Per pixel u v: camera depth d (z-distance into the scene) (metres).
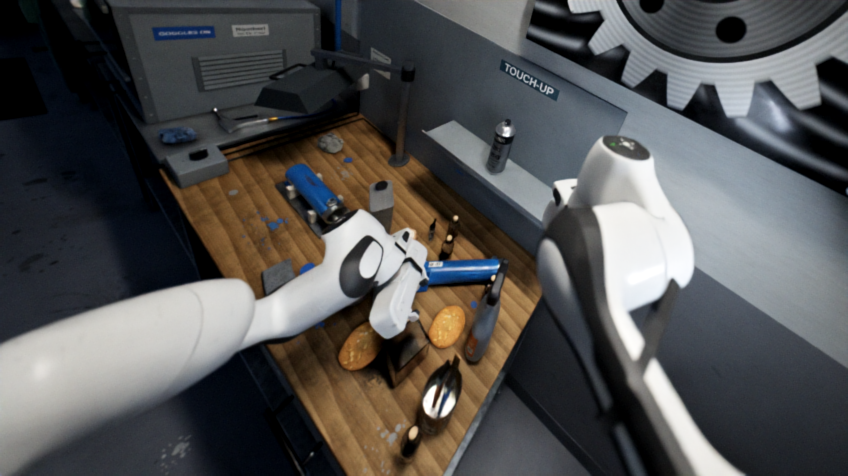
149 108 0.964
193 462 0.898
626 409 0.171
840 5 0.483
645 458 0.160
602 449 1.070
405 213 0.989
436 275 0.805
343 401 0.586
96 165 1.536
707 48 0.591
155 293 0.296
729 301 0.716
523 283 0.907
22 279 1.112
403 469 0.537
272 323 0.455
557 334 1.051
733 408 0.775
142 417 0.938
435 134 0.948
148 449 0.893
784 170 0.599
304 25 1.250
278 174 0.968
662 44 0.632
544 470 1.105
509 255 0.974
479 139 0.999
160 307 0.282
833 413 0.657
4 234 1.203
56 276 1.146
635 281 0.242
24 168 1.425
